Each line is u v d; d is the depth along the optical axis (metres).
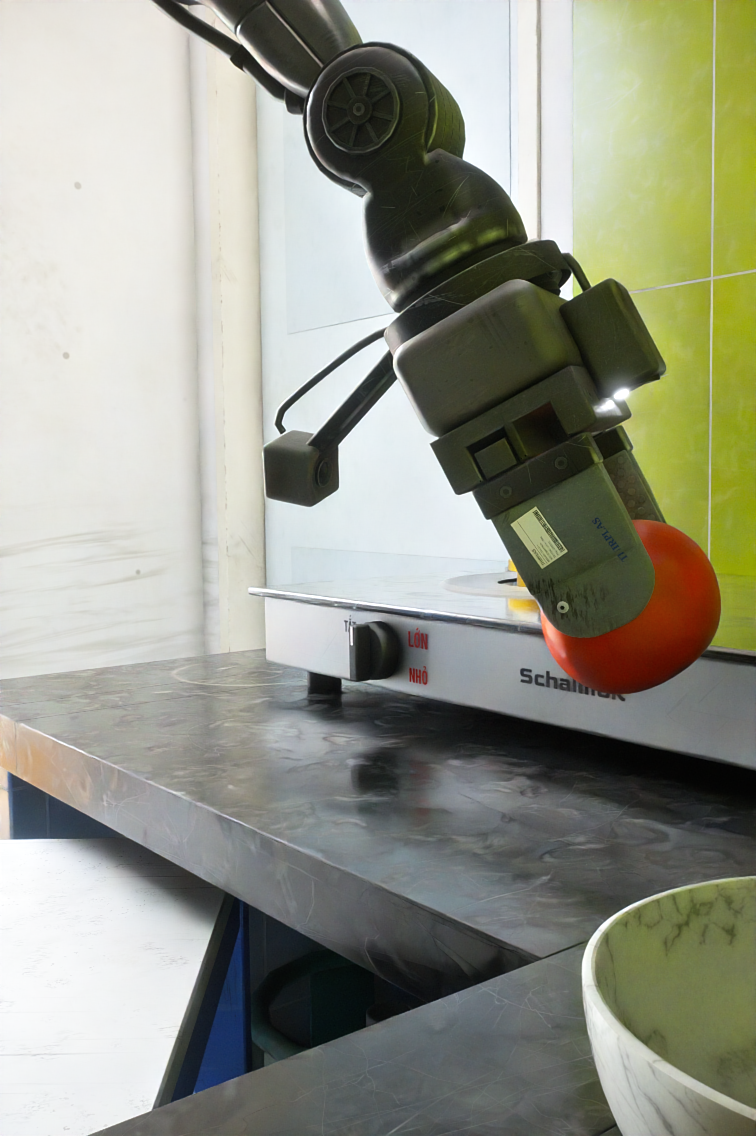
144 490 2.065
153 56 2.031
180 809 0.605
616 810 0.566
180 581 2.121
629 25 1.274
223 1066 0.726
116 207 2.003
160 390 2.074
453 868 0.485
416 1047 0.332
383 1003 0.903
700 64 1.203
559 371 0.353
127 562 2.052
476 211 0.381
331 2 0.398
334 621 0.848
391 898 0.461
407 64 0.378
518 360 0.355
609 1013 0.216
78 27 1.943
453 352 0.362
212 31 0.429
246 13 0.403
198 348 2.111
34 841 0.743
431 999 0.444
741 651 0.555
